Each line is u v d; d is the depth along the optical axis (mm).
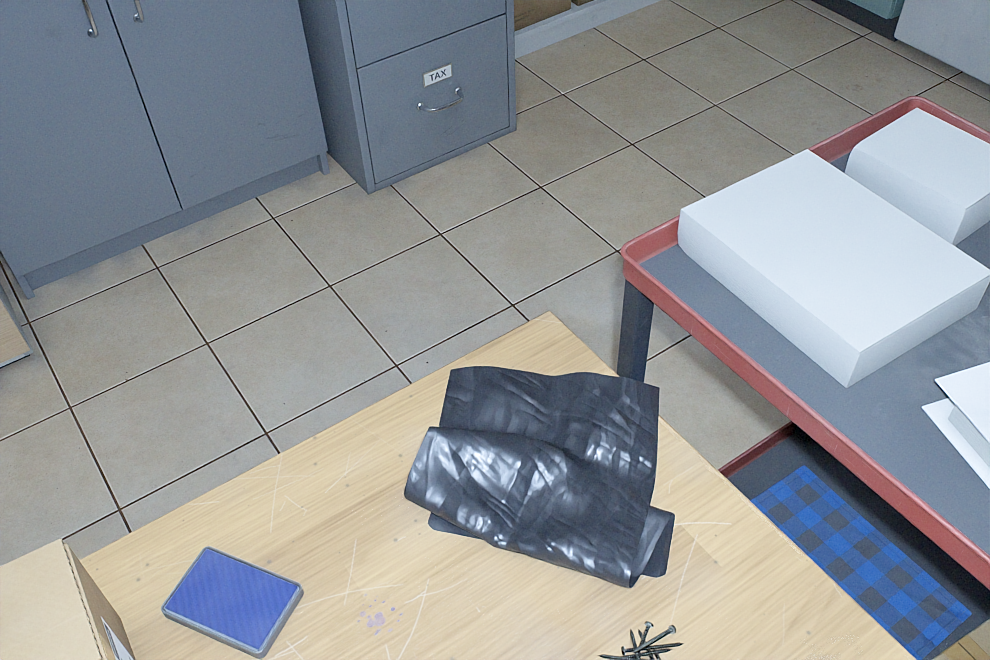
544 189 2345
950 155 992
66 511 1738
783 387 815
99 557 737
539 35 2769
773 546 724
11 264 2034
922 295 859
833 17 2872
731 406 1854
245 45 2044
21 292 2149
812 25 2845
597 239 2208
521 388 829
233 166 2212
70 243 2086
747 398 1867
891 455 800
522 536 722
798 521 1452
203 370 1966
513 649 674
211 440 1839
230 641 672
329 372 1951
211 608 690
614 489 747
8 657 562
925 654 1301
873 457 799
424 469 744
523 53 2775
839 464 1524
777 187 973
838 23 2849
